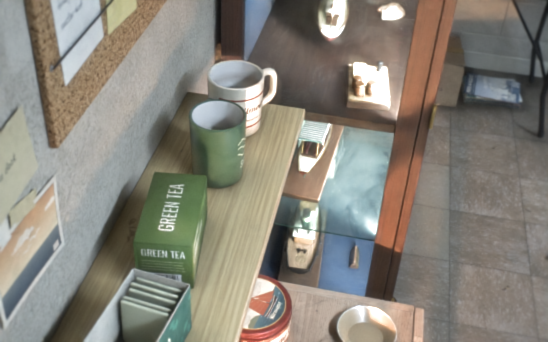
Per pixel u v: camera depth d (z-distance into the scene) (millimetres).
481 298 2627
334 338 1324
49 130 701
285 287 1417
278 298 1305
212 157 969
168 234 830
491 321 2544
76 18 707
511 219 2977
